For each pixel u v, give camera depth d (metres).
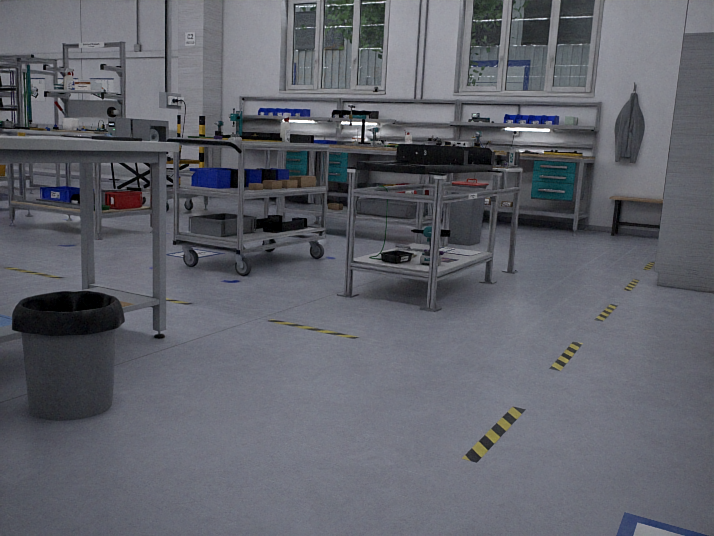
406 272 4.107
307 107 10.320
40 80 13.036
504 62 8.961
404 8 9.386
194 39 10.598
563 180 7.954
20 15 13.073
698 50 4.849
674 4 7.833
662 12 7.902
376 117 9.652
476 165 4.637
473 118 8.909
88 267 3.418
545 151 7.994
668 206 5.072
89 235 3.398
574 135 8.540
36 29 12.913
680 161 4.995
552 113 8.632
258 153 10.857
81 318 2.219
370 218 6.777
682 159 4.987
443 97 9.285
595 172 8.479
